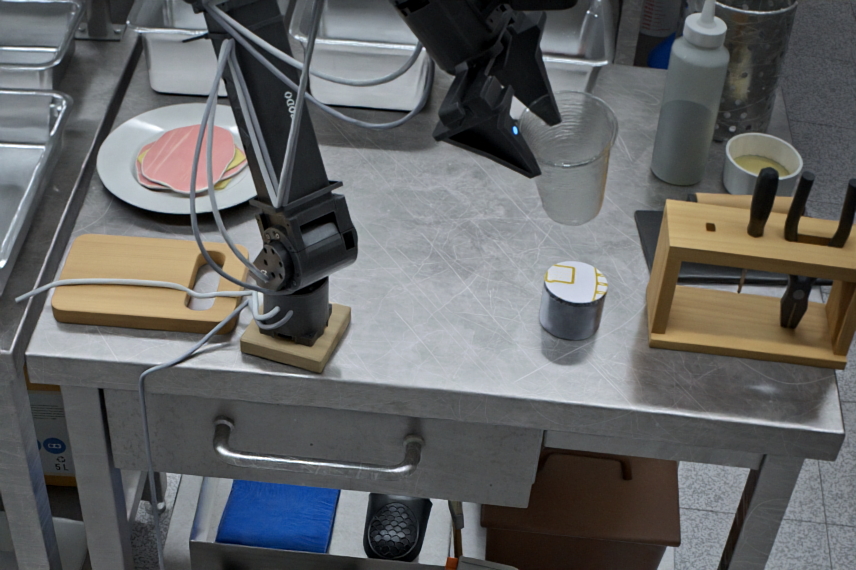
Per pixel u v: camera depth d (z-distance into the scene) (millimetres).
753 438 1338
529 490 1485
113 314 1385
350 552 2090
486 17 968
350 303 1419
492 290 1433
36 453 1574
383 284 1437
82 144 1587
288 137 1216
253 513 2106
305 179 1236
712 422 1330
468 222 1500
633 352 1380
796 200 1270
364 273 1447
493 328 1399
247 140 1228
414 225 1496
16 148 1582
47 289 1410
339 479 1509
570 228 1497
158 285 1403
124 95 1651
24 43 1710
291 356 1353
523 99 1067
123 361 1369
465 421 1373
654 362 1372
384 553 2063
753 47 1620
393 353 1375
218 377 1368
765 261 1293
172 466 1525
